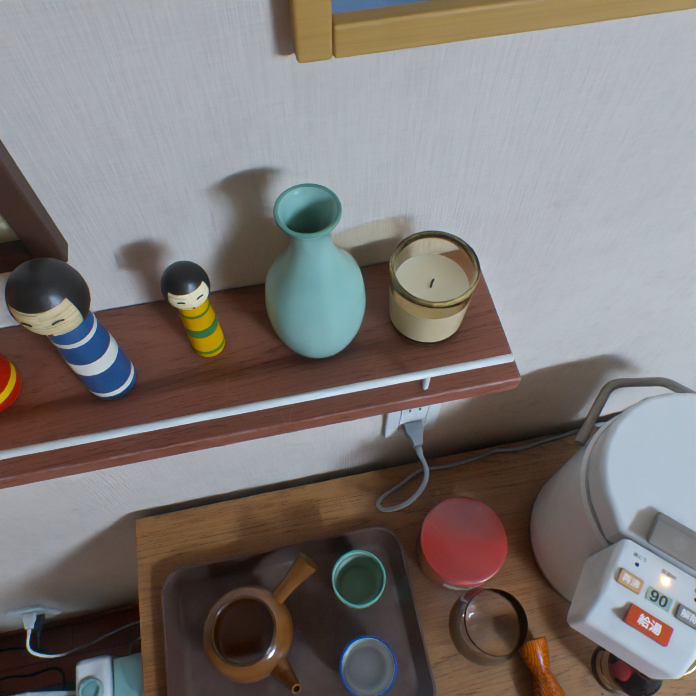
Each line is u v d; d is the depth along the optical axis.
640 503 0.623
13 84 0.303
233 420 0.434
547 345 0.708
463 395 0.454
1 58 0.291
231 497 0.967
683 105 0.412
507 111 0.385
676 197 0.504
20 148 0.336
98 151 0.348
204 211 0.406
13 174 0.334
